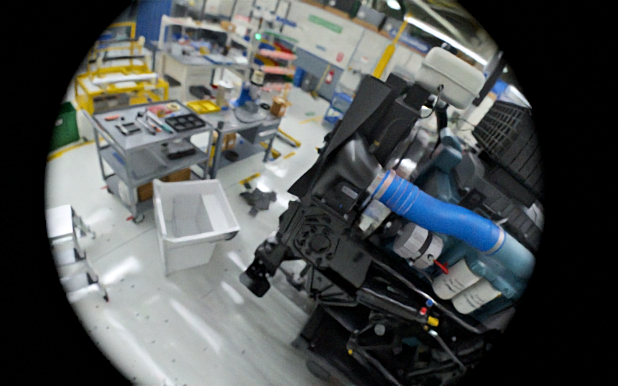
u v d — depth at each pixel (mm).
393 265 1037
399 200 707
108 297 1389
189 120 1886
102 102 2391
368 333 1050
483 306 1045
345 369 1318
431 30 4632
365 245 1070
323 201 1001
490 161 1082
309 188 1029
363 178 740
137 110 1766
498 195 858
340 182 908
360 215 1023
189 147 2200
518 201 841
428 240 911
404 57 6033
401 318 917
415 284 994
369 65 6595
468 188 904
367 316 1676
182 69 3102
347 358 1378
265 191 2917
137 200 1860
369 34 6228
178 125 1816
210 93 3881
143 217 1928
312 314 1514
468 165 993
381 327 961
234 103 2682
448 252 1030
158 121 1717
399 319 926
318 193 1000
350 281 1166
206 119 2170
